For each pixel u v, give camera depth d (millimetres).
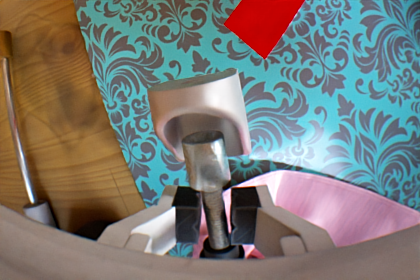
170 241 55
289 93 139
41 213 139
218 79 66
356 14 139
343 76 130
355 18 138
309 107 131
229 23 167
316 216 96
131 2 198
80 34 206
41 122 188
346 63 132
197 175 63
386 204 83
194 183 63
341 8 144
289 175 115
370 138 108
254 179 113
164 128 76
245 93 148
